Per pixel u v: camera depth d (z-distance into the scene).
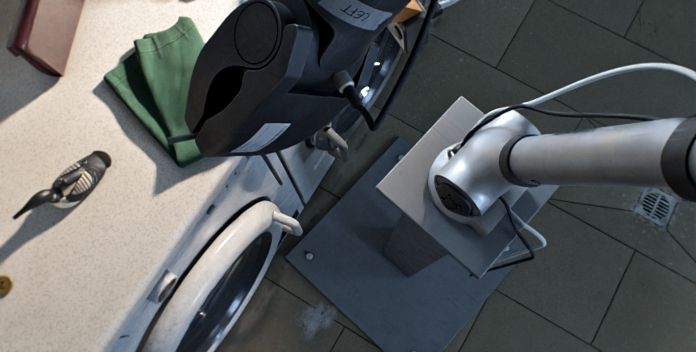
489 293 1.545
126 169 0.726
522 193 0.670
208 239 0.942
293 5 0.332
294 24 0.315
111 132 0.739
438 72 1.734
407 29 0.431
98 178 0.711
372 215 1.603
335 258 1.572
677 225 1.606
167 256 0.704
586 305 1.548
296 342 1.524
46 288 0.686
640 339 1.524
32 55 0.701
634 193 1.631
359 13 0.318
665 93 1.713
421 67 1.739
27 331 0.673
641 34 1.766
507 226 0.688
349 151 1.667
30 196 0.717
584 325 1.534
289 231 1.219
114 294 0.684
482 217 0.664
